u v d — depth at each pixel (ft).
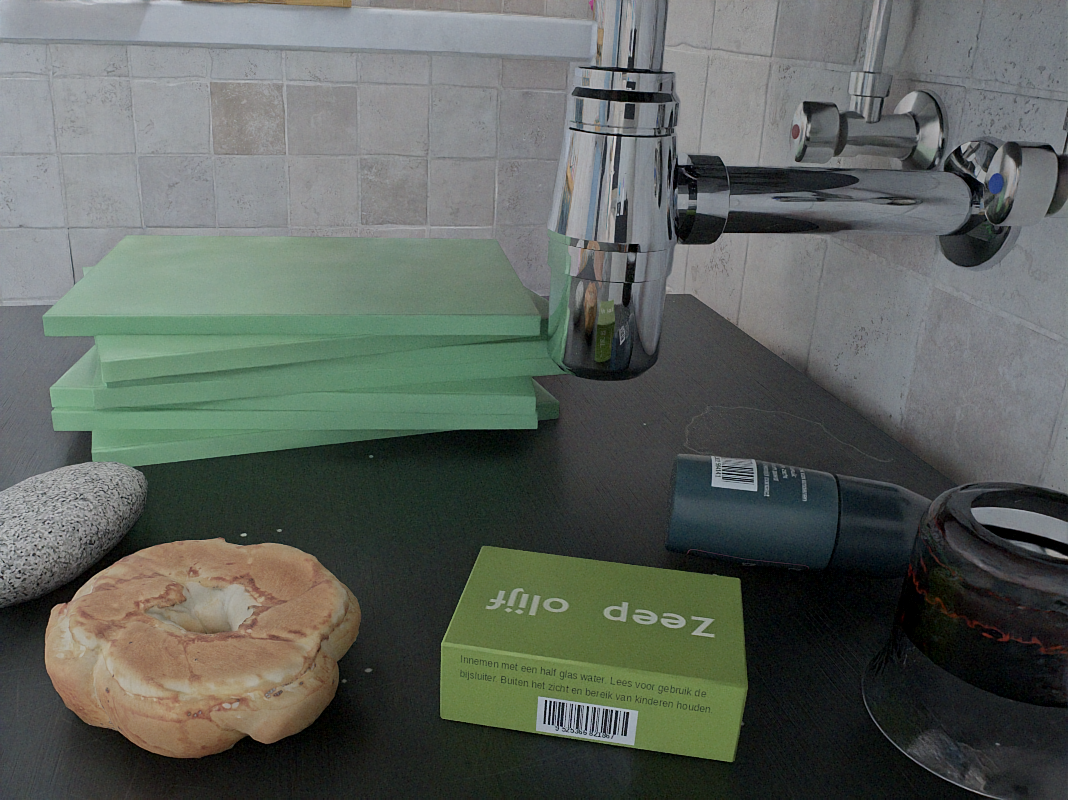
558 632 0.932
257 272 1.677
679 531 1.186
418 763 0.885
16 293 4.385
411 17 4.333
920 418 1.751
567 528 1.314
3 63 4.023
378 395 1.495
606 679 0.890
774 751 0.923
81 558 1.089
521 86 4.587
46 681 0.957
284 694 0.848
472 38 4.431
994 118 1.523
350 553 1.223
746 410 1.755
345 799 0.838
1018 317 1.499
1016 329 1.500
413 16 4.334
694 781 0.881
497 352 1.573
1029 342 1.473
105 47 4.097
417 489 1.397
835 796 0.870
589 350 1.416
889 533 1.157
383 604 1.122
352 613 0.967
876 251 1.860
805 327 2.136
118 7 4.033
